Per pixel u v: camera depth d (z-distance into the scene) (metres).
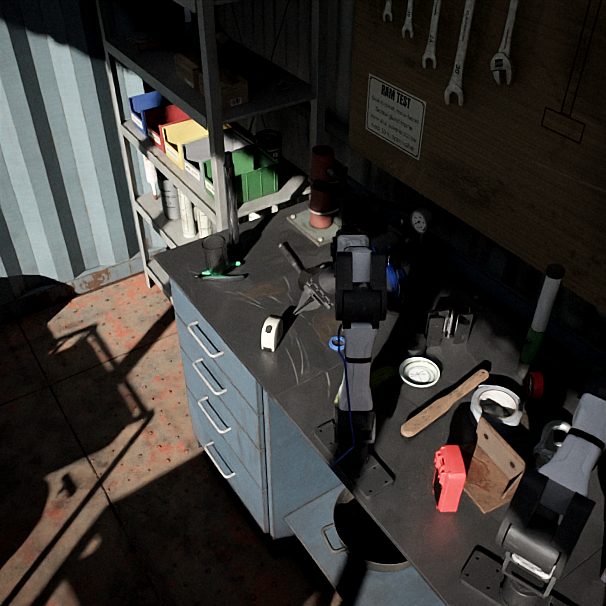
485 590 1.196
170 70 2.317
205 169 2.299
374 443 1.459
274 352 1.676
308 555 2.223
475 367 1.634
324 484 2.126
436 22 1.581
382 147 1.985
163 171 2.502
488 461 1.412
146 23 2.745
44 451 2.552
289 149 2.626
